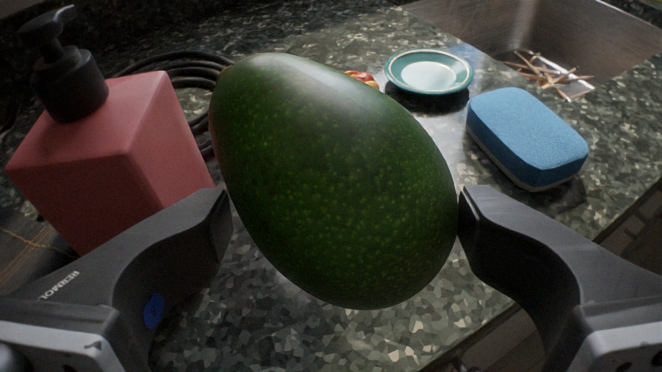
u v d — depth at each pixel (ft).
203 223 0.345
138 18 1.810
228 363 0.708
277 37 1.669
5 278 0.823
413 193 0.321
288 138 0.325
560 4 2.322
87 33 1.719
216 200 0.380
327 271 0.324
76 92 0.546
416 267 0.335
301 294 0.805
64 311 0.192
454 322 0.732
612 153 1.018
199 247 0.346
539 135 0.951
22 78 1.666
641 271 0.249
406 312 0.757
